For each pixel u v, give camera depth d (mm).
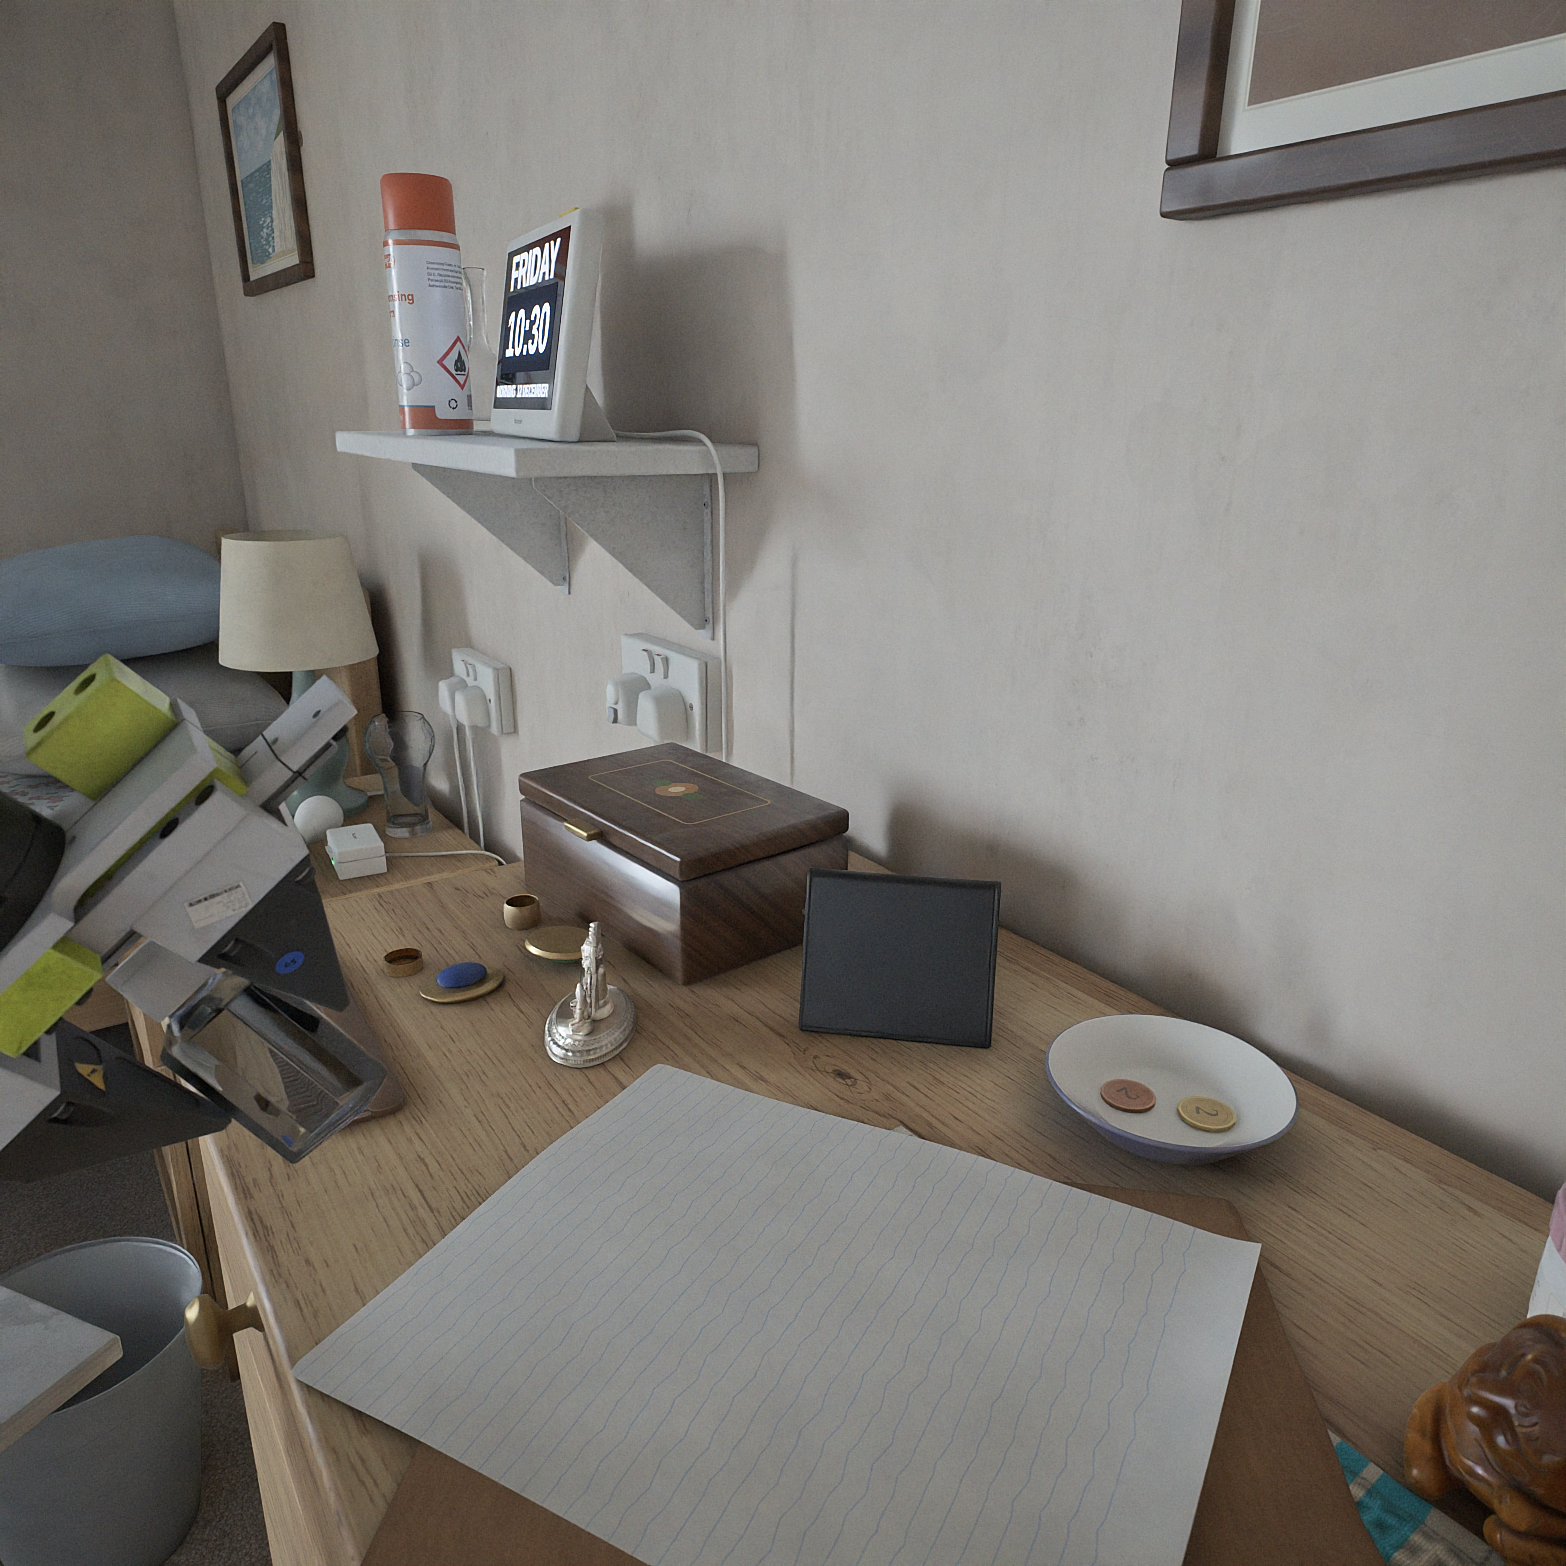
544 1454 345
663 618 1054
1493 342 454
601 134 993
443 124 1272
